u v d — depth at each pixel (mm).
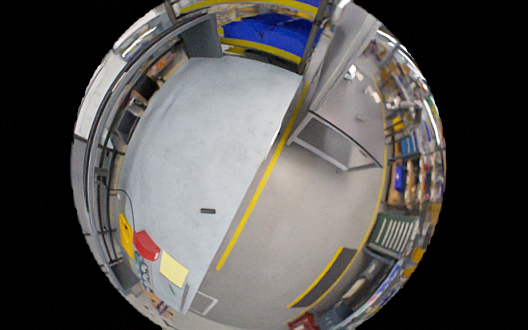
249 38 398
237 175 361
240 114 390
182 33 238
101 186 271
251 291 1023
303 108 1390
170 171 358
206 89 408
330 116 605
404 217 562
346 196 1238
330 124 617
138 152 366
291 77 424
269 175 1263
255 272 1087
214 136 378
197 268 306
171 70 1540
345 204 1223
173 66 1564
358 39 101
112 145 371
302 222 1194
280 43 383
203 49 382
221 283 1036
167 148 370
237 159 368
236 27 322
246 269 1093
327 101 622
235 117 389
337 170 1257
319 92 466
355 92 659
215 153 370
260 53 754
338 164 1071
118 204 317
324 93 439
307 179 1263
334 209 1215
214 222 339
